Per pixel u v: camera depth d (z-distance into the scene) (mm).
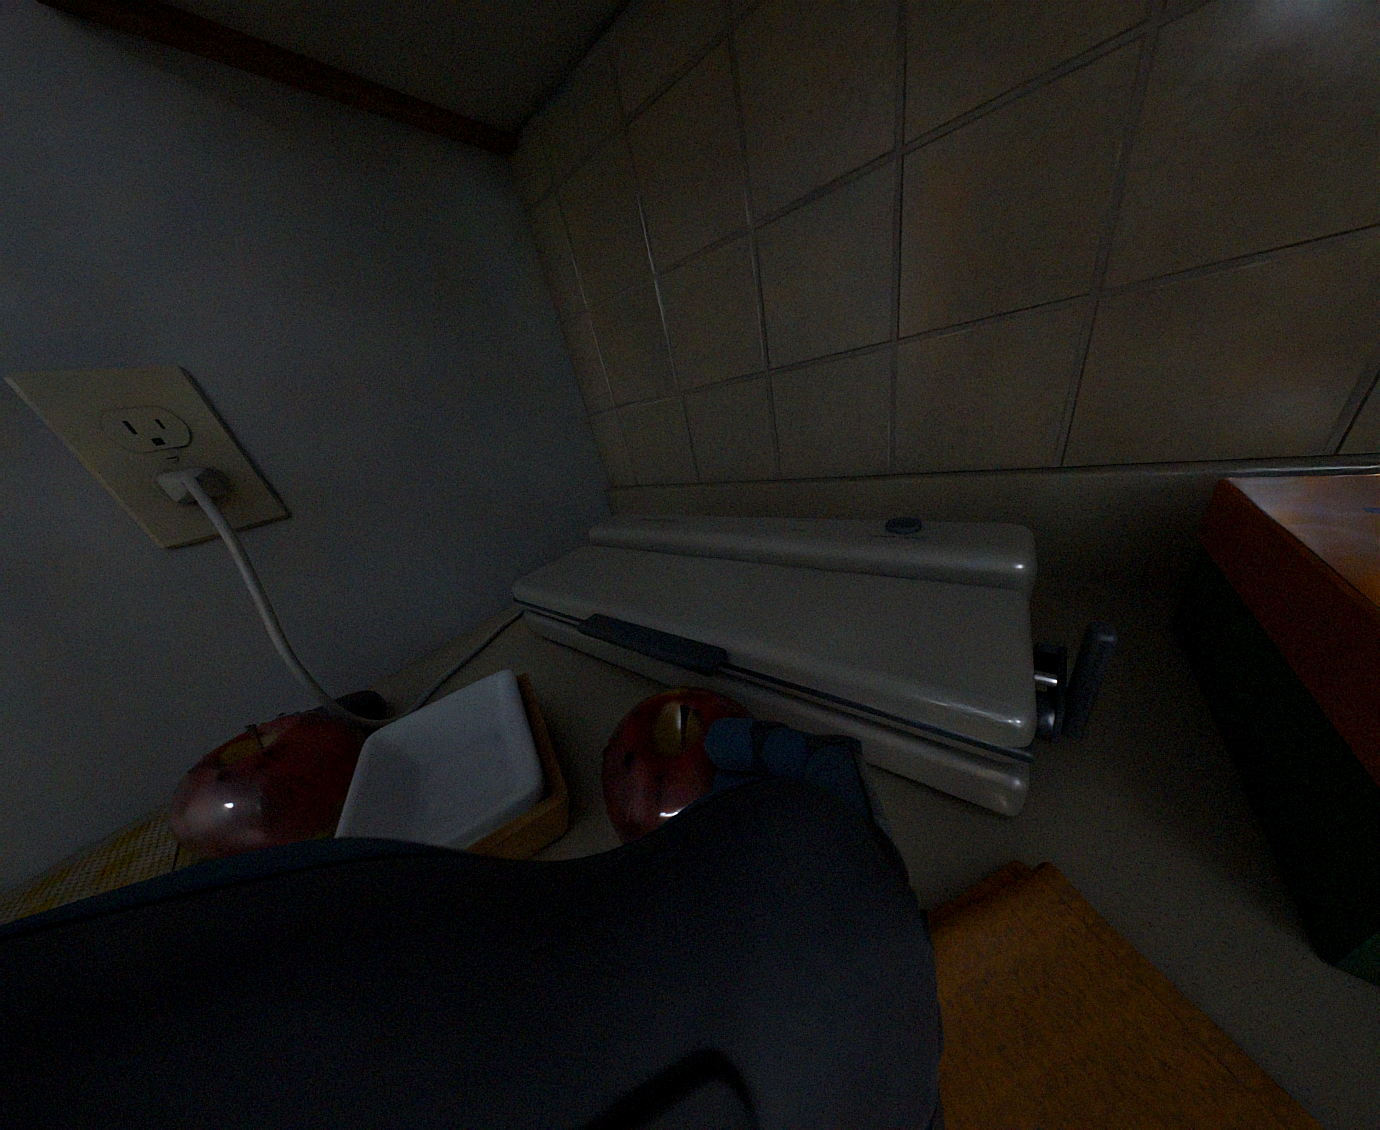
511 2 276
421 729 232
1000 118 217
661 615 246
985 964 116
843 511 366
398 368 360
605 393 490
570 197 391
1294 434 211
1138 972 110
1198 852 140
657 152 326
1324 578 128
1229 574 180
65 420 232
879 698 164
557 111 358
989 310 256
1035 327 248
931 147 237
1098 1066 98
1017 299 246
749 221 311
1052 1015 106
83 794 253
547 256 442
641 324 413
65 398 231
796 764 91
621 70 313
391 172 340
